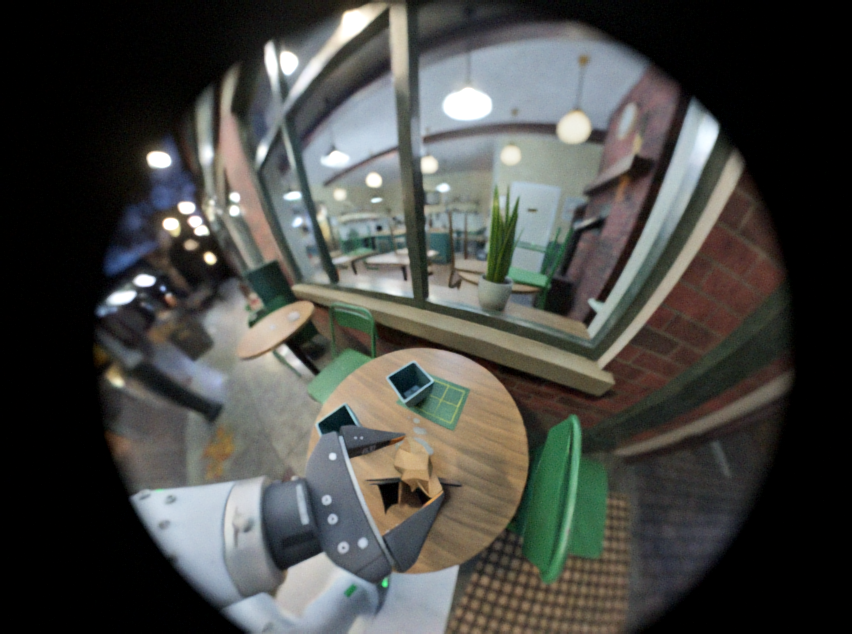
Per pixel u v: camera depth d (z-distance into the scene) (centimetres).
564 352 48.4
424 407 38.3
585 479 37.1
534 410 75.5
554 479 24.1
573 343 45.7
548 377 49.9
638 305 27.0
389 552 6.3
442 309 63.4
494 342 52.3
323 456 9.7
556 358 46.4
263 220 68.7
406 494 23.5
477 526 19.0
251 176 42.0
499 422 35.3
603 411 52.2
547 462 30.7
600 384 40.2
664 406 29.3
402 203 39.1
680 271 14.9
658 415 32.4
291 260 98.0
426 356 52.0
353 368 79.1
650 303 24.2
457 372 47.1
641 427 40.1
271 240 82.7
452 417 36.4
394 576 15.6
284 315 77.3
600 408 52.1
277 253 92.0
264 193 54.5
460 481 25.7
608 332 36.5
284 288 118.4
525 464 27.3
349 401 38.6
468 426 34.9
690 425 27.6
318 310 122.6
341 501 7.5
